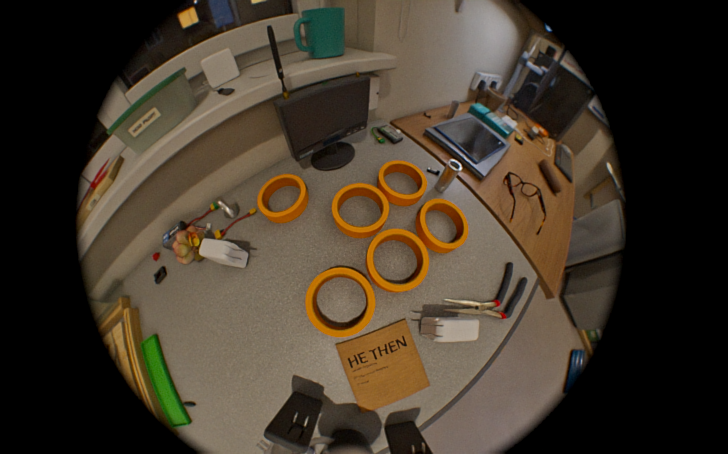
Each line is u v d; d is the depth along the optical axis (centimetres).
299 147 27.4
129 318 15.7
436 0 17.8
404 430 12.7
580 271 68.5
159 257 25.7
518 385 54.5
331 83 22.7
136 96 12.8
